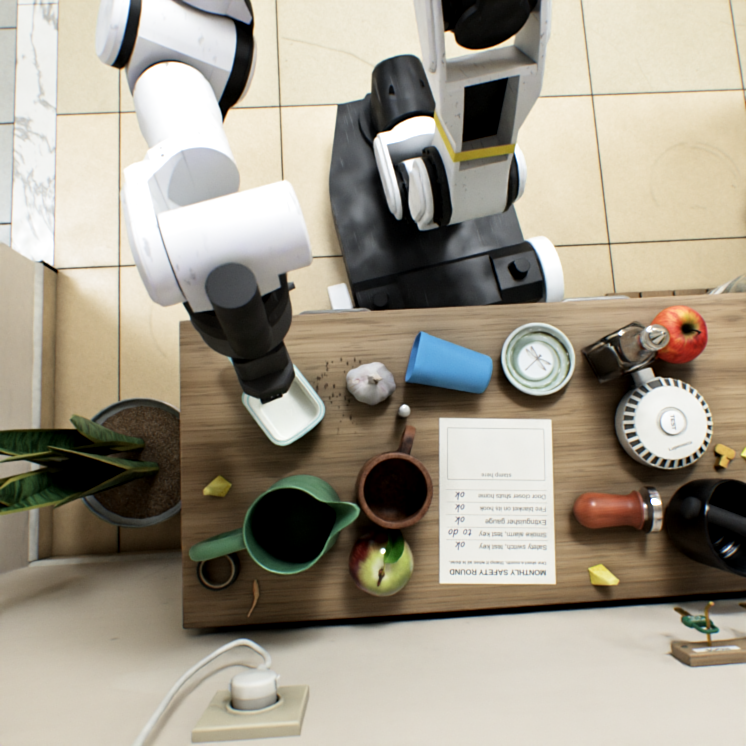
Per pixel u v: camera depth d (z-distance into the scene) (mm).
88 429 1099
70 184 1740
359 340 822
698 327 773
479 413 812
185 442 796
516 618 771
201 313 493
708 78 1841
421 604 775
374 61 1819
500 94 956
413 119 1428
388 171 1425
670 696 503
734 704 480
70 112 1771
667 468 775
